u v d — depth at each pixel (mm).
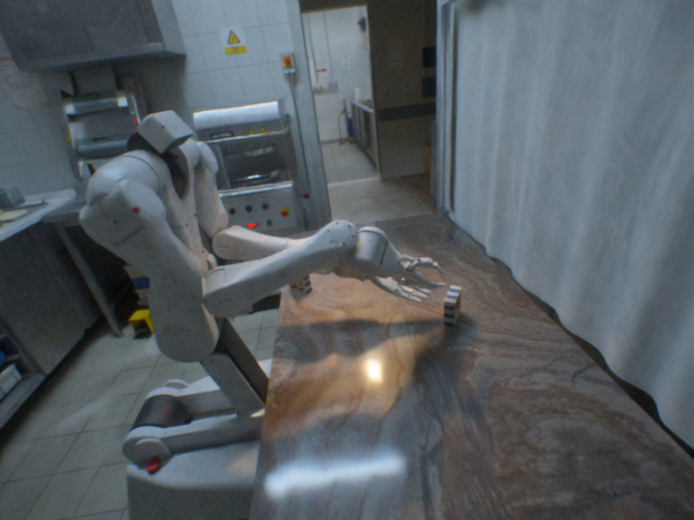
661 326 665
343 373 878
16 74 2184
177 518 1062
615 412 700
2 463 1598
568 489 588
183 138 798
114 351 2231
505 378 806
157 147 734
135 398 1853
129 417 1745
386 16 4134
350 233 811
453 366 856
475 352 888
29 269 1857
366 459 676
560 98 825
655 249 638
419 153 4928
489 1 1072
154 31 1883
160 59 2220
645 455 622
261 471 680
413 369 863
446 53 1392
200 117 1885
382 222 1724
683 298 619
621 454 628
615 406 711
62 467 1543
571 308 894
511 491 596
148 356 2147
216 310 763
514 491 596
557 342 885
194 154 939
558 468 620
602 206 747
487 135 1217
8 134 2336
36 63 1877
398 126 4730
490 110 1173
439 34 1369
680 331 636
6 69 2167
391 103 4587
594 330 848
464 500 593
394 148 4862
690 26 537
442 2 1294
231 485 1008
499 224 1225
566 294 914
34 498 1432
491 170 1243
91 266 2326
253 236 1055
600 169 738
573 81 784
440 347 918
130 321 2295
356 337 993
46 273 1961
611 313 788
